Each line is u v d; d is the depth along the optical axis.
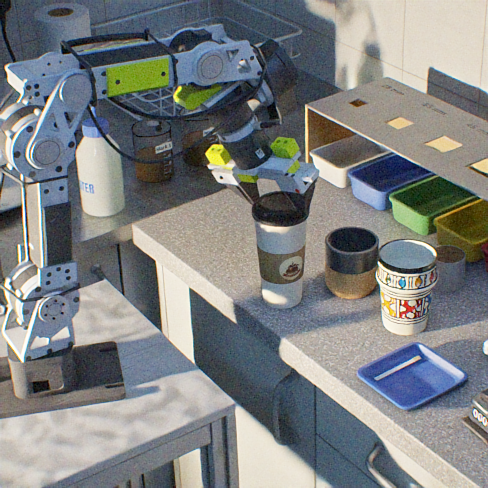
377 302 1.735
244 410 1.937
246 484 2.029
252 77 1.525
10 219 1.979
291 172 1.580
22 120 1.408
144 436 1.528
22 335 1.583
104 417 1.563
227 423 1.590
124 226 1.949
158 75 1.453
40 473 1.474
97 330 1.735
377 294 1.753
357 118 1.965
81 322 1.753
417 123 1.942
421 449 1.470
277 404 1.750
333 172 2.027
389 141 1.888
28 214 1.510
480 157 1.831
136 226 1.947
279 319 1.705
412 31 2.161
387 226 1.922
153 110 2.286
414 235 1.895
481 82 2.058
